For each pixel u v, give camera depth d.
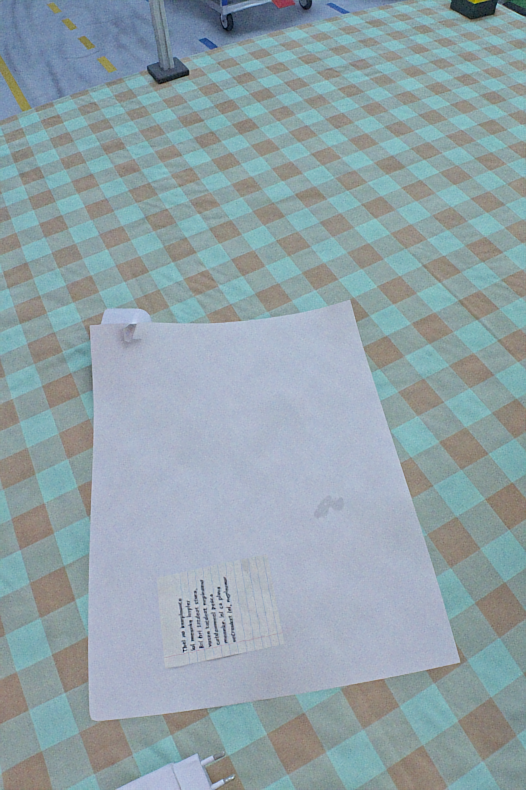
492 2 1.014
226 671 0.421
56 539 0.487
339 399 0.552
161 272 0.667
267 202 0.730
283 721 0.399
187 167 0.781
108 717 0.405
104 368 0.569
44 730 0.400
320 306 0.623
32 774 0.383
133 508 0.499
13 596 0.460
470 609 0.436
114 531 0.488
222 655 0.426
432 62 0.923
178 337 0.593
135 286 0.656
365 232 0.687
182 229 0.708
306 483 0.503
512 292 0.620
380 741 0.387
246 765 0.383
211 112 0.858
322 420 0.539
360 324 0.605
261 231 0.699
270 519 0.486
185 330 0.598
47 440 0.544
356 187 0.737
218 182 0.759
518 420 0.529
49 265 0.683
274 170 0.767
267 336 0.602
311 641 0.430
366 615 0.438
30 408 0.566
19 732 0.399
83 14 3.280
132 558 0.473
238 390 0.564
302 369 0.575
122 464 0.524
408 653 0.420
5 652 0.434
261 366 0.580
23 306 0.647
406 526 0.477
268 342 0.597
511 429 0.524
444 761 0.376
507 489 0.491
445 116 0.823
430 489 0.495
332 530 0.478
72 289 0.658
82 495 0.509
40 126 0.868
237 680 0.417
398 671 0.414
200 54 0.973
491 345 0.580
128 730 0.400
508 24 1.012
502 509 0.481
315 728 0.395
